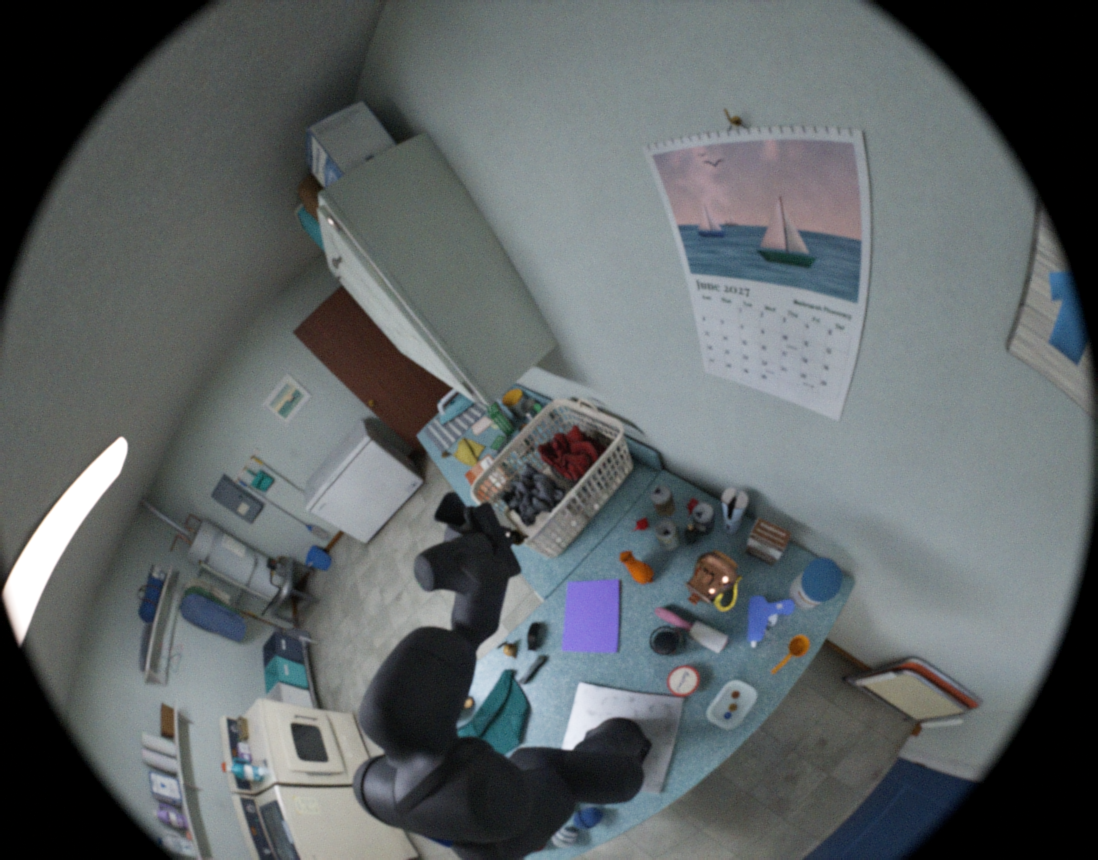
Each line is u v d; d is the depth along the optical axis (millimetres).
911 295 153
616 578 901
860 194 130
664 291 489
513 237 661
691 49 115
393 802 137
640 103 219
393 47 230
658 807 389
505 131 378
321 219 493
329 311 2347
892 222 122
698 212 311
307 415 2722
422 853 738
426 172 526
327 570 3142
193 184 235
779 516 695
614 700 649
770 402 479
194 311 769
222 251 636
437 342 743
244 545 2418
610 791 274
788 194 199
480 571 512
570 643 819
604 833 373
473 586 502
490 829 118
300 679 1862
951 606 215
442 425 1954
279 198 685
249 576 2260
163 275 380
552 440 1184
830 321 274
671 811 710
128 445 722
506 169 469
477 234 673
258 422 2396
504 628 1842
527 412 1563
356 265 629
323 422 2860
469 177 552
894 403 252
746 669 556
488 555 560
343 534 3429
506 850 129
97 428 352
